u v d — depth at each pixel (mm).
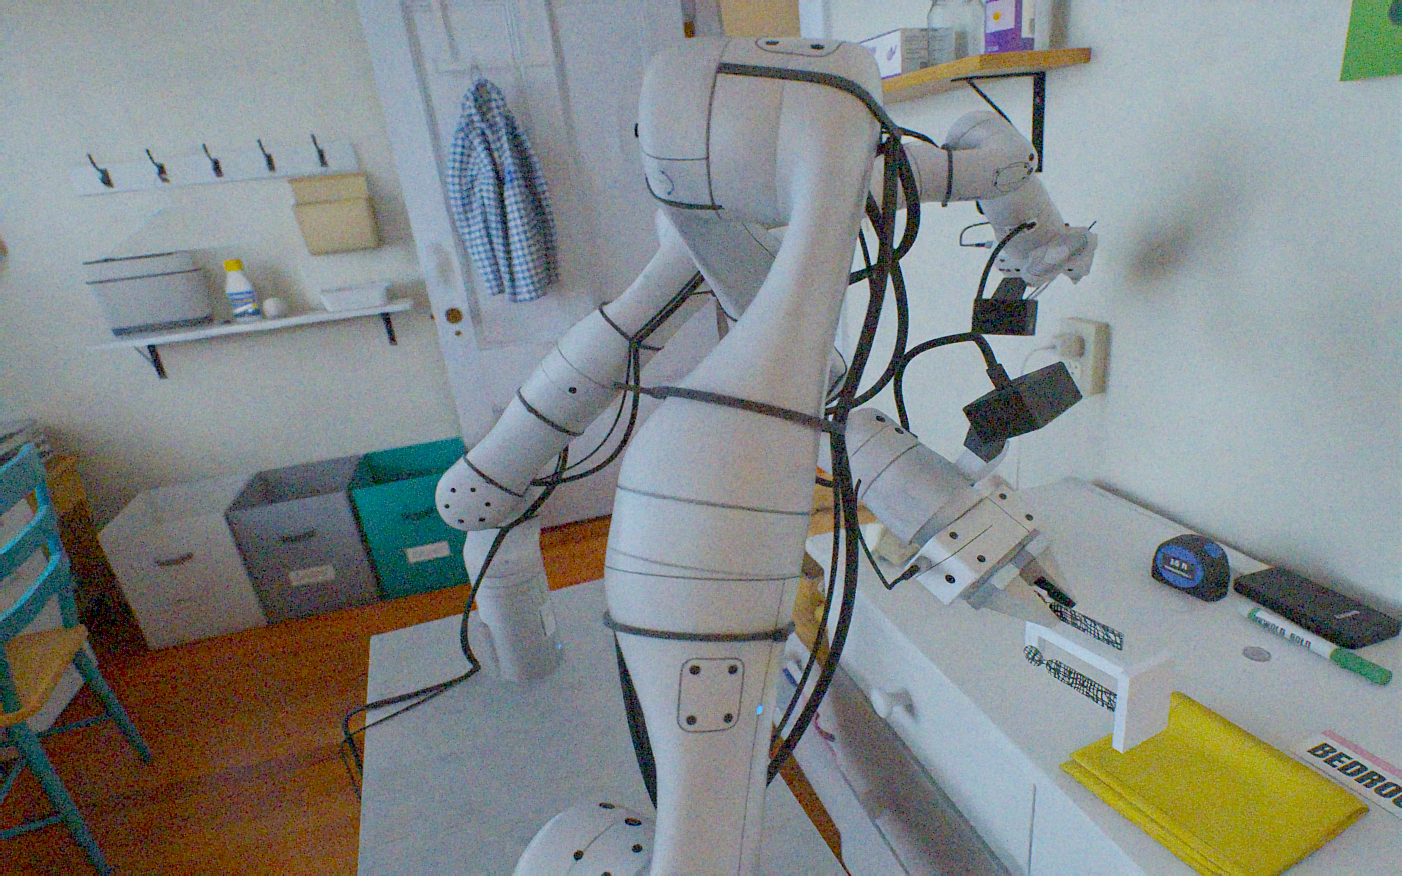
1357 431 798
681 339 2898
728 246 450
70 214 2322
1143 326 1037
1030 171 791
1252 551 949
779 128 336
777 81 334
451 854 749
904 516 586
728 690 332
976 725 758
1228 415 941
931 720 853
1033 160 786
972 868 832
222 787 1787
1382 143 719
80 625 1724
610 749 870
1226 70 848
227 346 2562
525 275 2531
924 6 1336
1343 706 671
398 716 961
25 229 2303
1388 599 803
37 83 2197
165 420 2583
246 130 2377
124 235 2378
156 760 1900
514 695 980
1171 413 1023
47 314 2391
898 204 804
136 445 2584
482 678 1022
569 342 826
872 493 603
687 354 2925
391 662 1077
